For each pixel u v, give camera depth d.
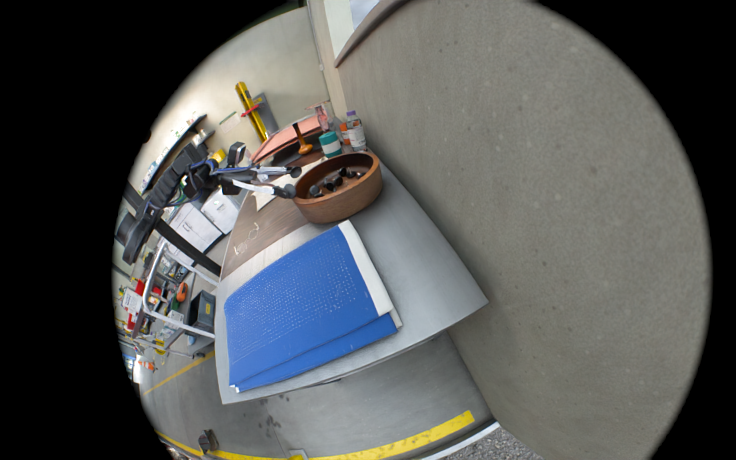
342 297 0.273
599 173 0.069
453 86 0.142
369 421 0.707
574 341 0.154
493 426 0.608
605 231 0.086
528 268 0.209
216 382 0.701
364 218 0.380
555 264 0.160
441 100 0.180
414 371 0.834
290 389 0.218
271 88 0.792
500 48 0.055
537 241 0.175
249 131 1.077
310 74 0.910
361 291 0.274
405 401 0.759
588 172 0.078
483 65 0.086
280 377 0.213
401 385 0.801
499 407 0.534
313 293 0.280
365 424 0.698
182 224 0.859
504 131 0.134
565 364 0.175
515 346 0.309
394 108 0.311
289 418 0.677
